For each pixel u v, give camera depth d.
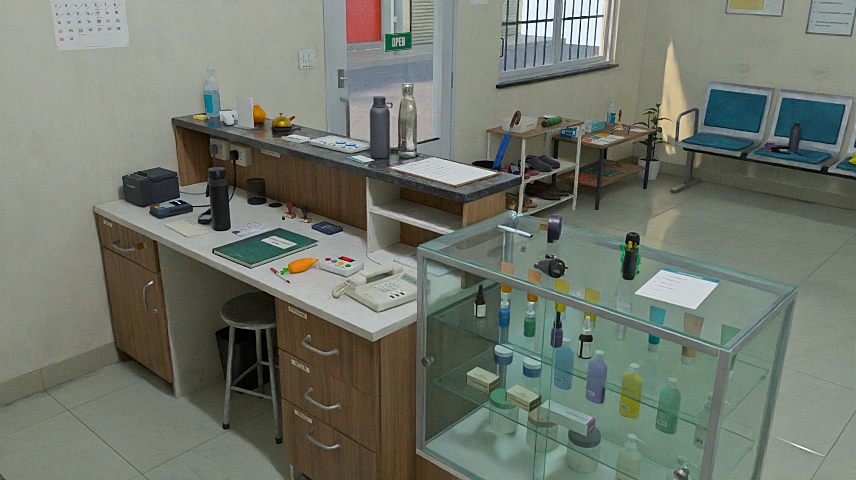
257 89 3.684
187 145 3.427
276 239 2.765
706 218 5.528
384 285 2.347
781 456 2.849
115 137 3.204
